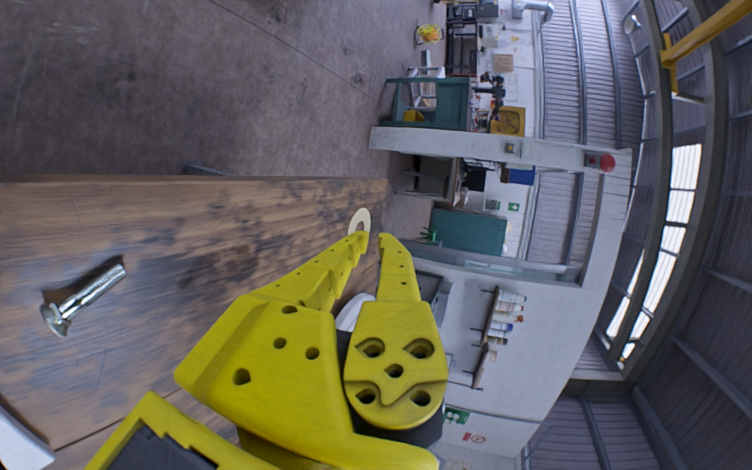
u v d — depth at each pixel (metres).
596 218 1.391
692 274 1.586
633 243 3.418
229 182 0.158
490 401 1.577
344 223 0.329
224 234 0.155
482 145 1.732
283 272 0.220
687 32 1.910
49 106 0.239
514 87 4.935
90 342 0.053
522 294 1.568
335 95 1.549
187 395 0.103
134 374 0.072
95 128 0.377
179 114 0.643
